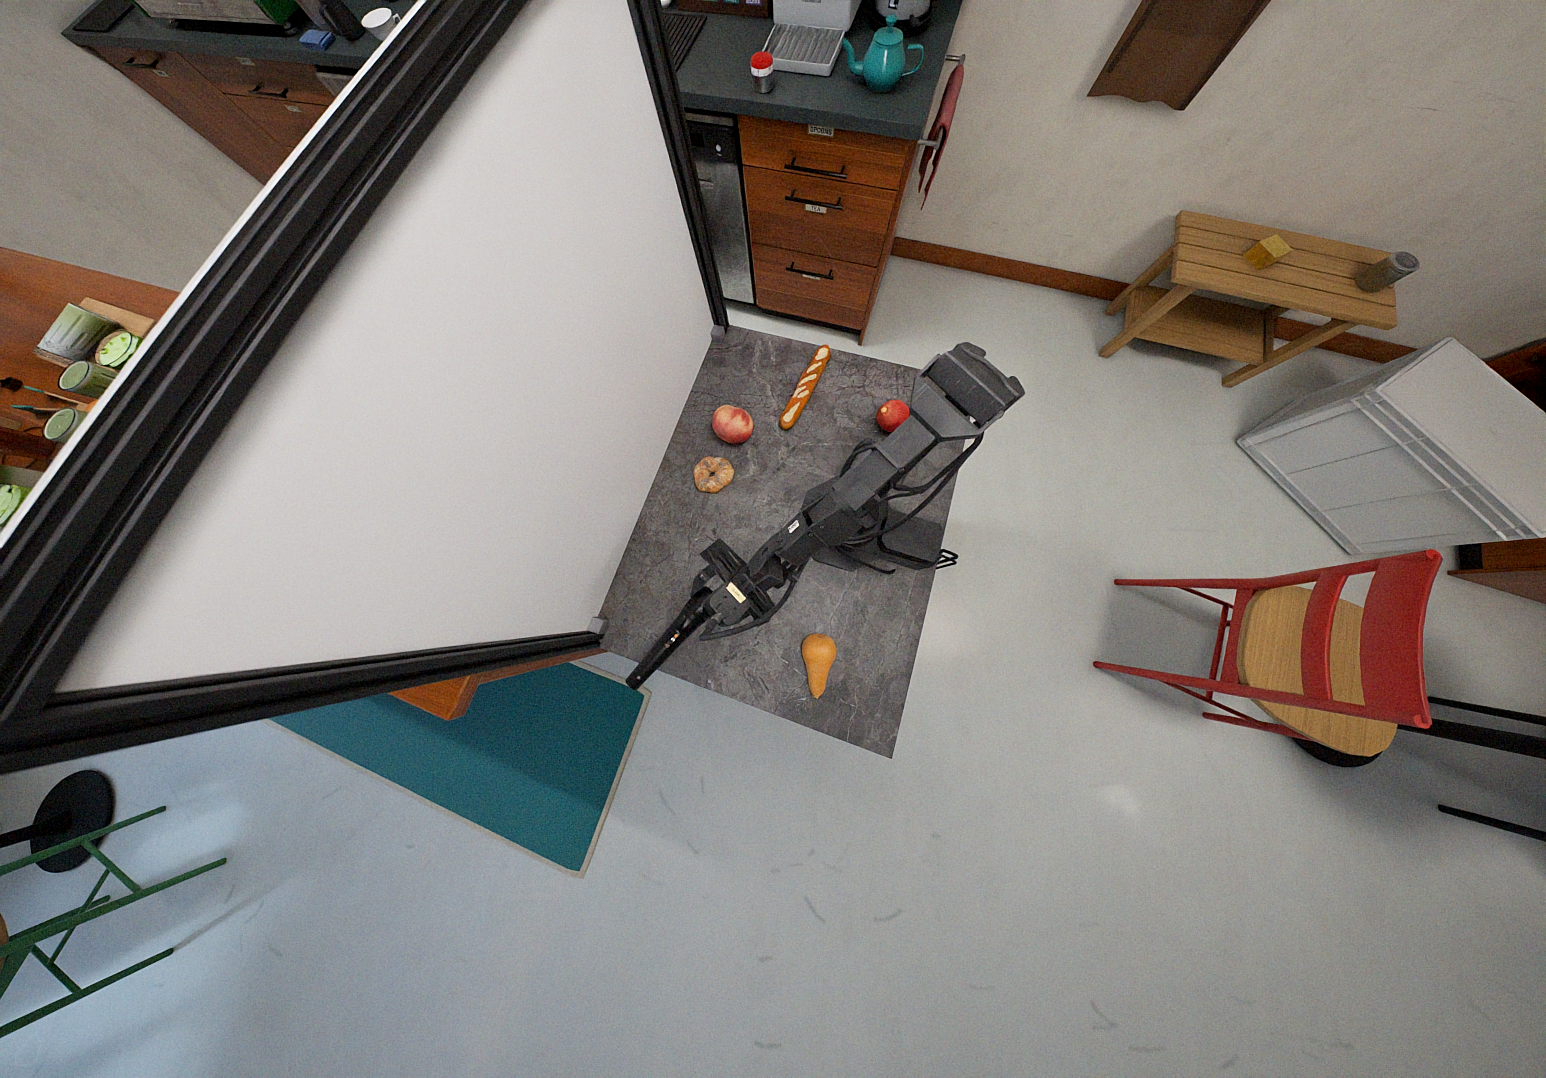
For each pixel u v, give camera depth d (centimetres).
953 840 133.4
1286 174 120.2
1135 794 132.3
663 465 88.3
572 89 39.6
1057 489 159.6
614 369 61.4
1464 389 115.6
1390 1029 112.2
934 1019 122.1
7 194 147.0
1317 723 95.3
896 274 191.4
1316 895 121.5
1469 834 121.7
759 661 76.6
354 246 27.4
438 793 149.5
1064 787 134.5
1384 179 113.2
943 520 80.5
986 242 173.6
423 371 34.4
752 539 82.6
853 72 97.3
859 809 137.8
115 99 161.6
